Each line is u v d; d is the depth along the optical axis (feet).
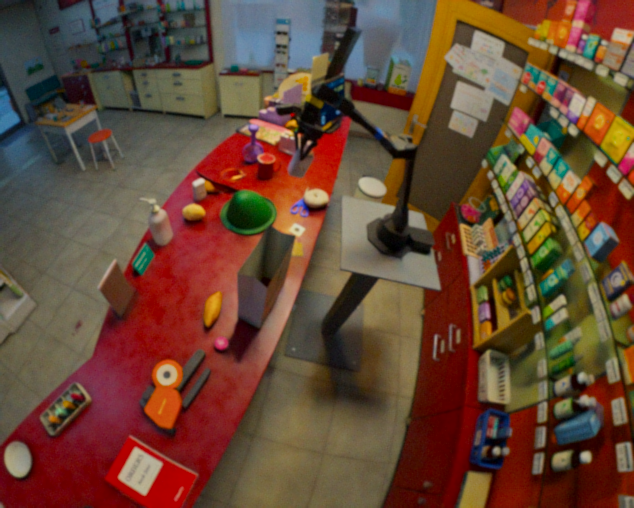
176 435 1.851
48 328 5.888
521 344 2.215
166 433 1.863
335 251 7.021
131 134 12.950
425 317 5.004
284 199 3.741
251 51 10.791
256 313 2.298
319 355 5.129
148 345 2.432
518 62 2.585
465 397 2.460
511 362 2.413
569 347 1.057
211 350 2.374
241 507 3.248
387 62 9.063
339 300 4.551
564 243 1.863
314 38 9.483
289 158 4.471
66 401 1.834
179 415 1.971
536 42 1.689
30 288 6.764
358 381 4.654
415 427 3.359
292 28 9.446
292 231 3.313
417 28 7.386
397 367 4.690
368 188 6.628
